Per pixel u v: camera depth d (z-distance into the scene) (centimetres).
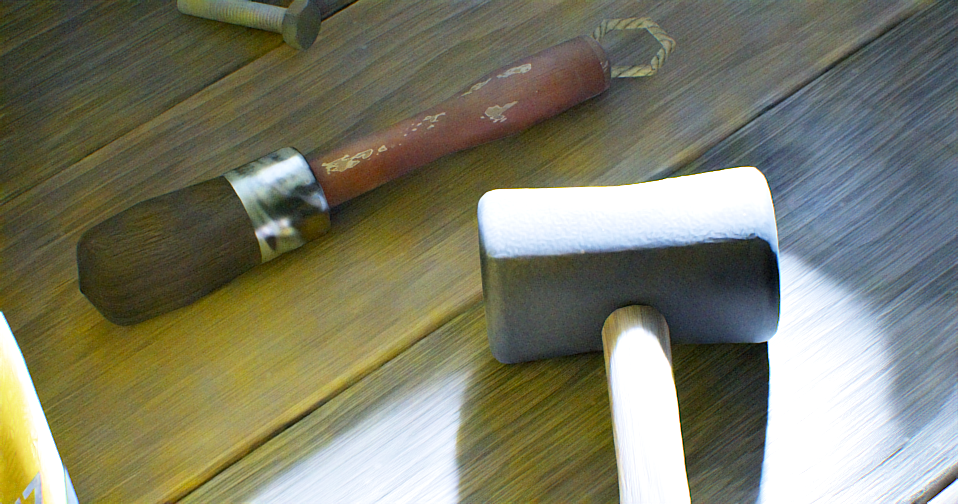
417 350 68.2
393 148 71.4
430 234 71.9
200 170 75.3
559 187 72.9
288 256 71.8
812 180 71.9
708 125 74.4
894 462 63.2
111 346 69.6
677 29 78.2
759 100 75.1
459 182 73.6
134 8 82.0
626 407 61.5
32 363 69.4
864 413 64.7
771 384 65.8
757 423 64.8
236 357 68.8
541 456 64.7
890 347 66.4
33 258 72.9
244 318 70.0
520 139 74.8
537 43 78.4
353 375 67.9
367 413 66.5
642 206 64.2
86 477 65.8
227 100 77.8
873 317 67.3
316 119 76.6
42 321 70.7
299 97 77.5
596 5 79.6
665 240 63.5
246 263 69.7
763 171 72.5
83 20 81.8
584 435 65.1
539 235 63.8
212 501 64.6
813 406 65.0
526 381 66.8
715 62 76.7
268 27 79.3
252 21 79.5
